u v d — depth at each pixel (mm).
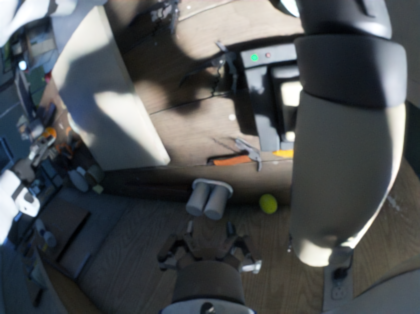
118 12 210
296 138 74
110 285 342
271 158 341
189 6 193
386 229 224
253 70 201
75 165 712
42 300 245
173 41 243
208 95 296
